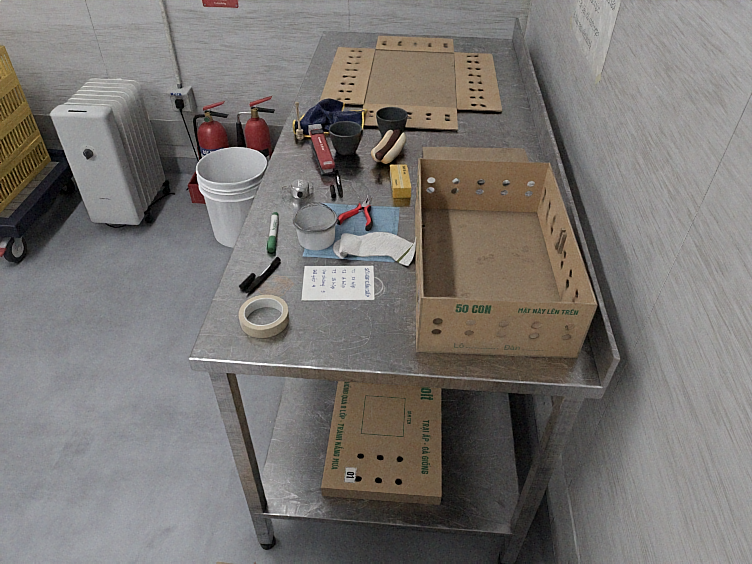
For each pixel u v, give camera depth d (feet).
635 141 3.796
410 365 3.492
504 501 5.071
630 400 3.618
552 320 3.339
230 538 5.515
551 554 5.120
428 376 3.442
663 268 3.267
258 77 8.801
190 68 8.784
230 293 3.928
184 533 5.542
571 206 4.282
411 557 5.410
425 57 6.954
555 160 4.817
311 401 5.822
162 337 7.380
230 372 3.557
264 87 8.902
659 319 3.278
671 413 3.059
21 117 8.485
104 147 7.803
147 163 8.805
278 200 4.739
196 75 8.852
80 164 8.016
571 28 5.588
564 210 3.904
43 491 5.827
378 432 5.403
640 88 3.760
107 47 8.655
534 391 3.457
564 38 5.840
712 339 2.697
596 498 4.108
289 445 5.451
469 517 4.961
